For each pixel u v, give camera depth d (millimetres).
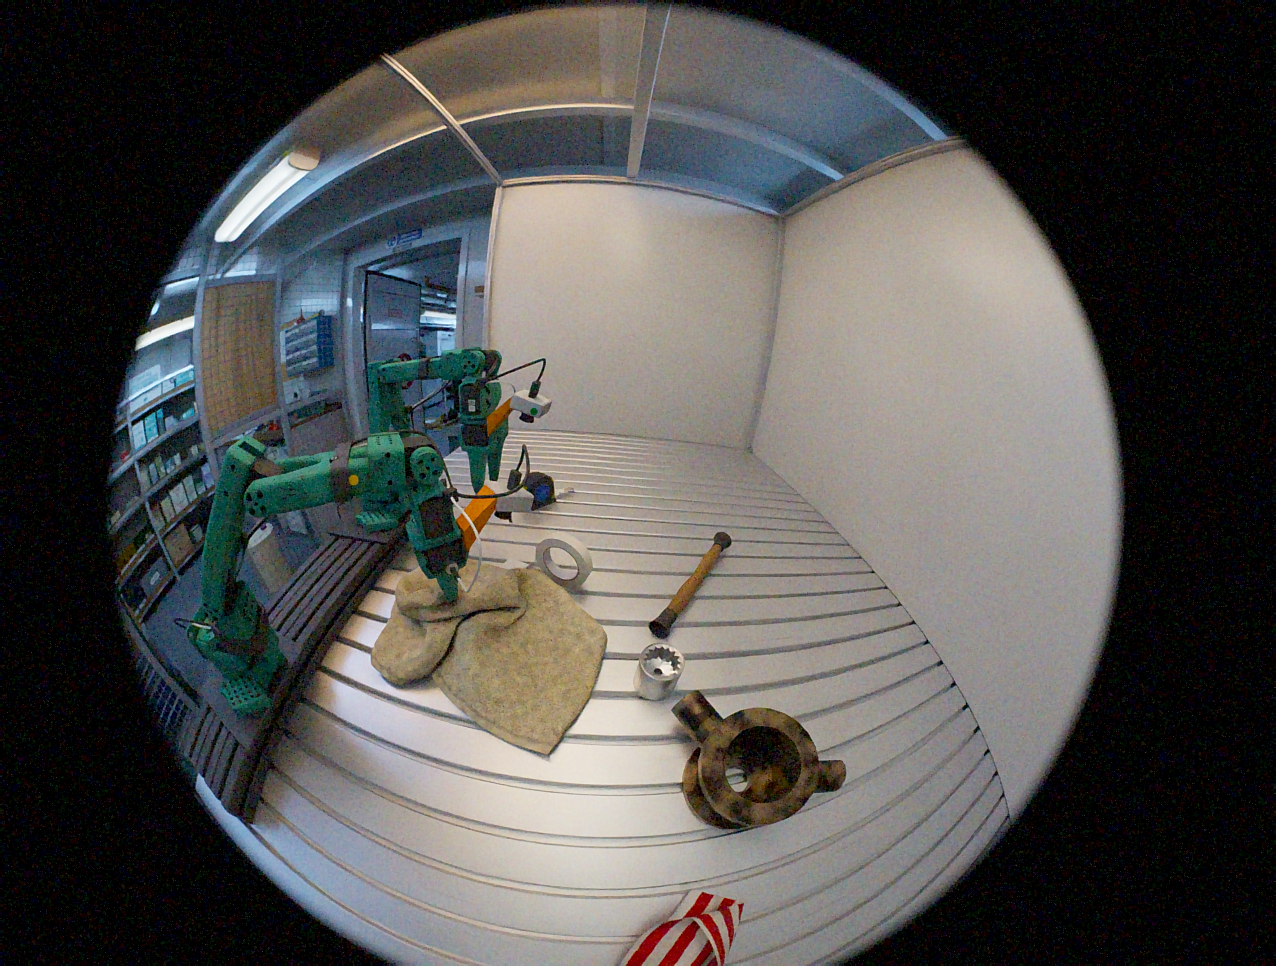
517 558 442
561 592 350
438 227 1086
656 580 430
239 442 93
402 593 266
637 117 294
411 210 857
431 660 242
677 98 283
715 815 152
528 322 885
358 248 1028
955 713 174
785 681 285
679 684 284
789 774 155
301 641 192
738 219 681
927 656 271
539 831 141
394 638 257
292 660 165
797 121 236
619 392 1016
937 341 274
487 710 223
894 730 190
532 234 723
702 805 161
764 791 165
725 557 502
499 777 186
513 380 984
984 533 219
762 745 196
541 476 557
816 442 698
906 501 399
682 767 202
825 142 274
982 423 215
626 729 236
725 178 711
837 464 613
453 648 270
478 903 68
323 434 1441
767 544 536
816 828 124
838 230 430
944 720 168
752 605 393
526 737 211
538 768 193
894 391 412
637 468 809
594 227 721
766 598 419
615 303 862
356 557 329
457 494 210
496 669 250
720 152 536
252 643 107
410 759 168
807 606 391
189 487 742
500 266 775
